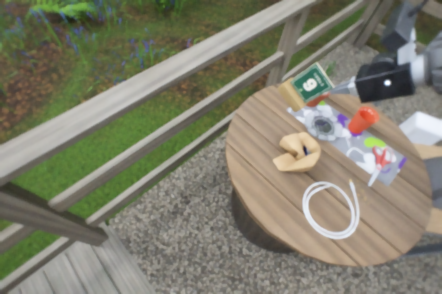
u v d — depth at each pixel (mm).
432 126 1835
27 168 691
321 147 883
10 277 1108
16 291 1329
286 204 757
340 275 1456
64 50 2385
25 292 1329
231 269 1447
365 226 730
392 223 739
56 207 968
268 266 1465
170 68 924
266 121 938
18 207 787
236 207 1212
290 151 810
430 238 1606
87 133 767
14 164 672
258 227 1047
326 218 738
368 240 707
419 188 811
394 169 845
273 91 1031
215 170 1810
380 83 408
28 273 1157
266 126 924
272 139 892
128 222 1568
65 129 746
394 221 743
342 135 917
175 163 1527
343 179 815
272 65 1573
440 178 839
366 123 851
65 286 1354
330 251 685
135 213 1603
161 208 1631
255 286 1403
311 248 687
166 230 1553
